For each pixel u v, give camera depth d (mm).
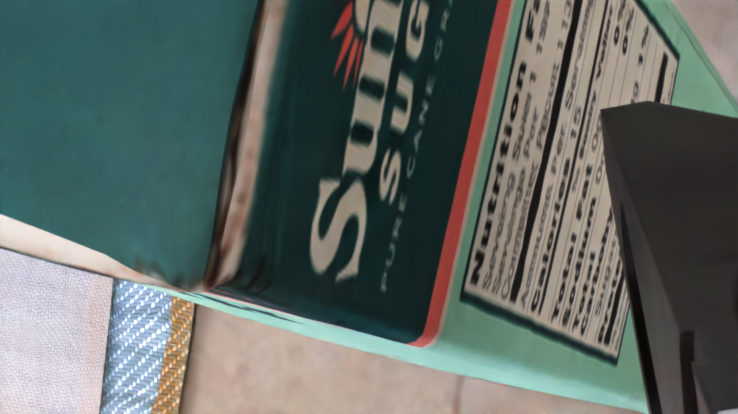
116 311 348
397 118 126
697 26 334
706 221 119
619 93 183
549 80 159
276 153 107
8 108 108
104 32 106
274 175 108
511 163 153
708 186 126
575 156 172
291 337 347
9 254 344
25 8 108
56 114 107
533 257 165
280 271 111
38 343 349
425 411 346
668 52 202
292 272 113
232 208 104
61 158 107
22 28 107
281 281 112
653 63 195
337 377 347
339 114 115
